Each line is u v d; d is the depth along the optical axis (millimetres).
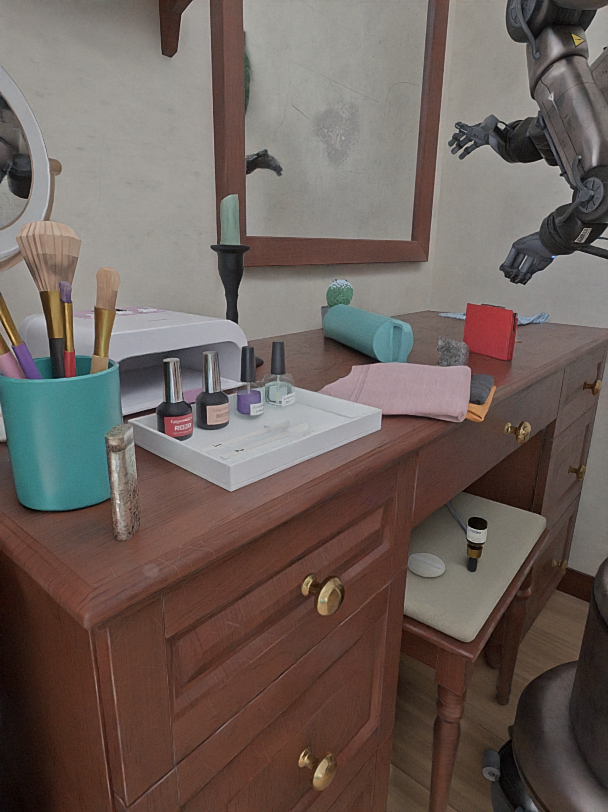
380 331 810
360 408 547
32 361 349
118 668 316
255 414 546
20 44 643
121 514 326
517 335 1127
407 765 988
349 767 603
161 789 367
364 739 621
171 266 869
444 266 1529
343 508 477
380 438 514
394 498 554
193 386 658
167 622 340
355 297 1283
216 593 370
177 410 475
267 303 1057
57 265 375
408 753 1011
